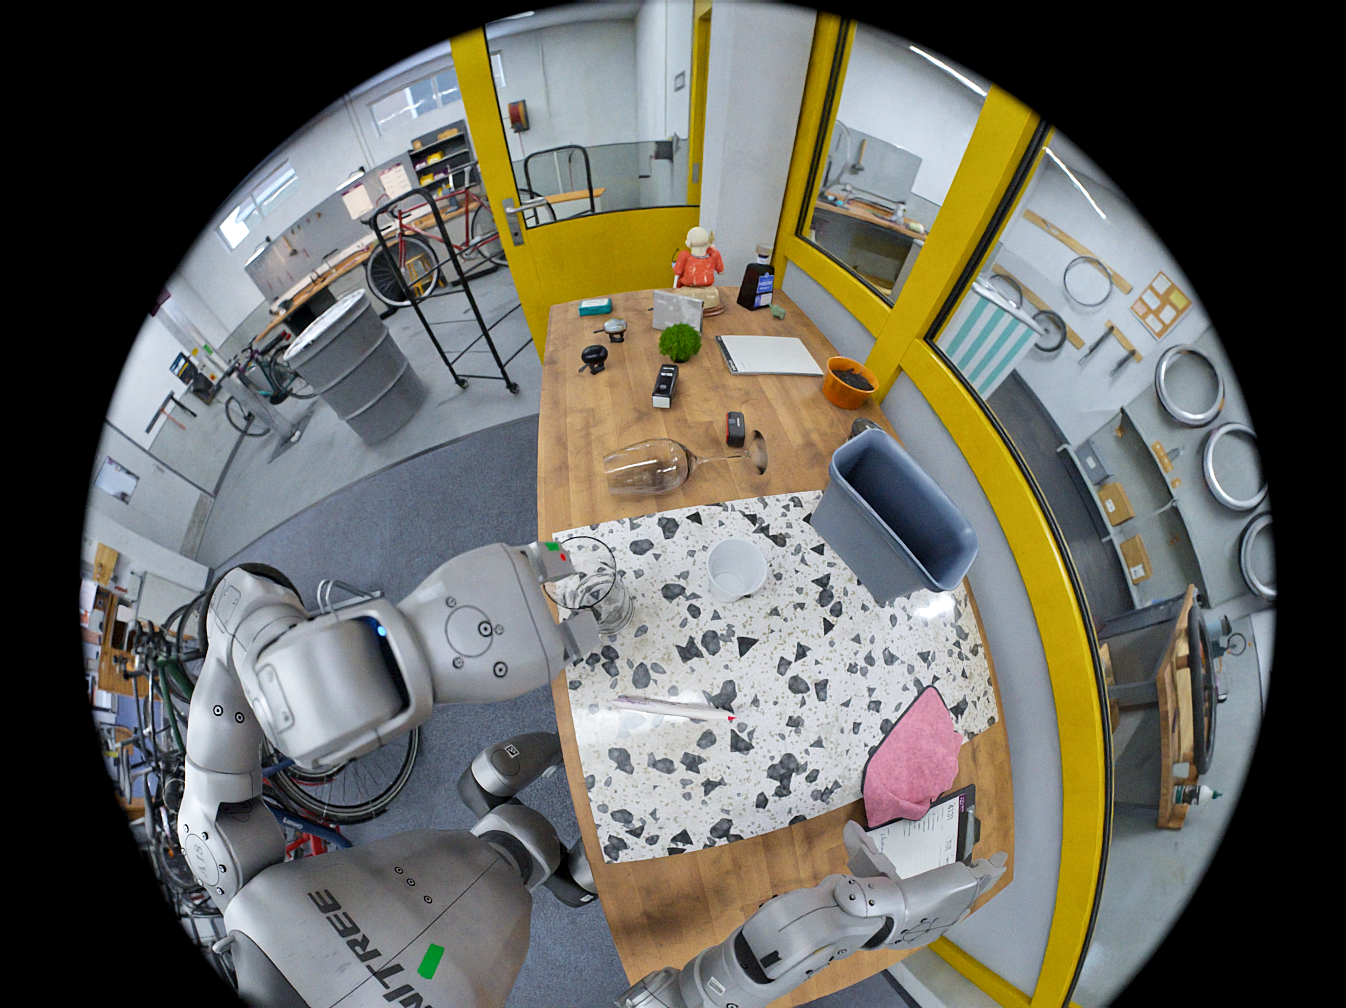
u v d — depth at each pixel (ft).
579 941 2.703
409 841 0.663
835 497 1.219
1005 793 1.088
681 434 1.674
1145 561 3.473
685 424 1.699
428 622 0.390
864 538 1.220
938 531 1.157
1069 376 4.813
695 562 1.444
